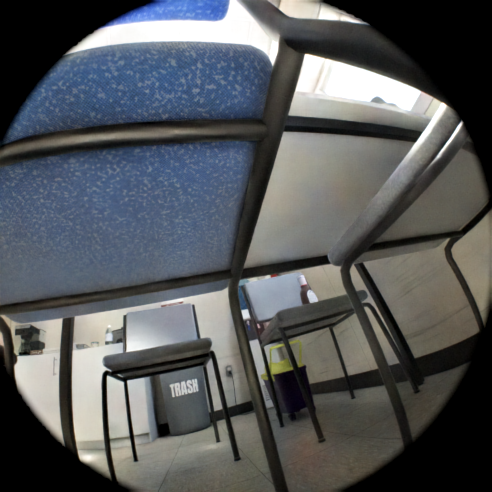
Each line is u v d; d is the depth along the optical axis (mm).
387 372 411
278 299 1421
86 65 128
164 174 215
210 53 149
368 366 1330
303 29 110
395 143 636
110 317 2586
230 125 175
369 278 1116
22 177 171
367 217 431
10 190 175
